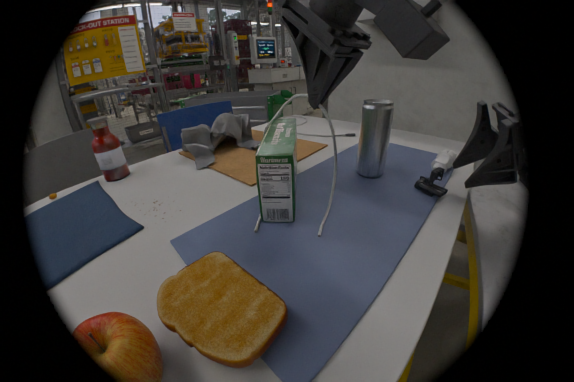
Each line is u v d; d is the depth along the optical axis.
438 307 0.883
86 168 0.895
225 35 3.095
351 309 0.207
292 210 0.319
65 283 0.245
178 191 0.449
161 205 0.406
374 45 1.109
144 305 0.225
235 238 0.309
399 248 0.271
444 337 0.761
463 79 0.886
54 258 0.279
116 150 0.496
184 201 0.414
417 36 0.156
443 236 0.288
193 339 0.162
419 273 0.240
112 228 0.341
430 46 0.173
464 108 0.929
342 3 0.201
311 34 0.227
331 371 0.164
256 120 1.504
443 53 0.902
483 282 0.251
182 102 1.572
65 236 0.326
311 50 0.261
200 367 0.171
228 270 0.222
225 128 0.597
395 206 0.350
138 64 2.393
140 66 2.416
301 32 0.248
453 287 0.957
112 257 0.290
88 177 0.907
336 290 0.228
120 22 2.099
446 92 0.960
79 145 0.859
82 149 0.870
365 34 0.241
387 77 1.131
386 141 0.399
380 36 1.069
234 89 3.548
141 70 2.439
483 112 0.310
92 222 0.359
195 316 0.180
